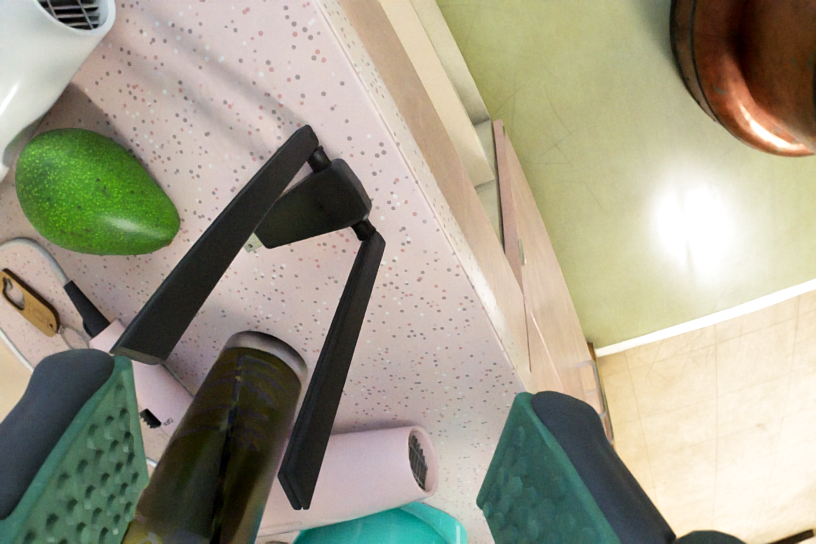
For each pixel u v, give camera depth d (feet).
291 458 0.409
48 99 0.535
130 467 0.187
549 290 2.365
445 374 0.920
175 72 0.612
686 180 3.355
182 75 0.614
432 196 0.719
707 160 3.222
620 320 4.303
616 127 3.212
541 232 3.012
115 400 0.172
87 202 0.577
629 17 2.722
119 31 0.577
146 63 0.606
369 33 0.873
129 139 0.689
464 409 0.982
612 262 3.925
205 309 0.905
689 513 6.634
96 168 0.583
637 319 4.268
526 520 0.195
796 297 3.820
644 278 3.974
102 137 0.622
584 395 2.587
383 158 0.660
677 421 5.143
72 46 0.471
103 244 0.627
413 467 0.961
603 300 4.187
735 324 4.134
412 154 0.693
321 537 1.202
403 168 0.666
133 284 0.895
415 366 0.917
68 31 0.445
